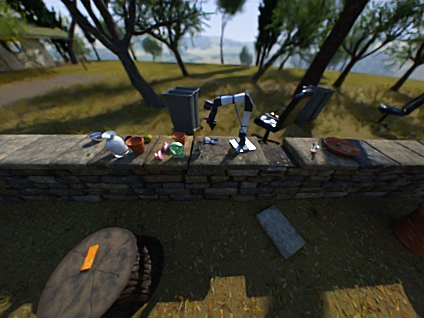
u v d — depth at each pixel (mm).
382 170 1168
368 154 1135
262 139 2352
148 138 1095
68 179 1059
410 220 1121
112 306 577
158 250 1032
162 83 5857
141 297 799
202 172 1028
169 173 1052
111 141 898
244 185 1209
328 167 1023
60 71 8235
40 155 941
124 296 634
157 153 1014
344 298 894
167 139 1176
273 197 1517
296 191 1326
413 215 1113
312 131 2843
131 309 782
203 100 4126
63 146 1035
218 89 5408
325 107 4391
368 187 1389
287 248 1071
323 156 1079
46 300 558
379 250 1134
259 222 1259
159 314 810
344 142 1198
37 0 9458
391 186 1410
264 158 1024
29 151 970
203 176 1090
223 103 877
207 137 1175
